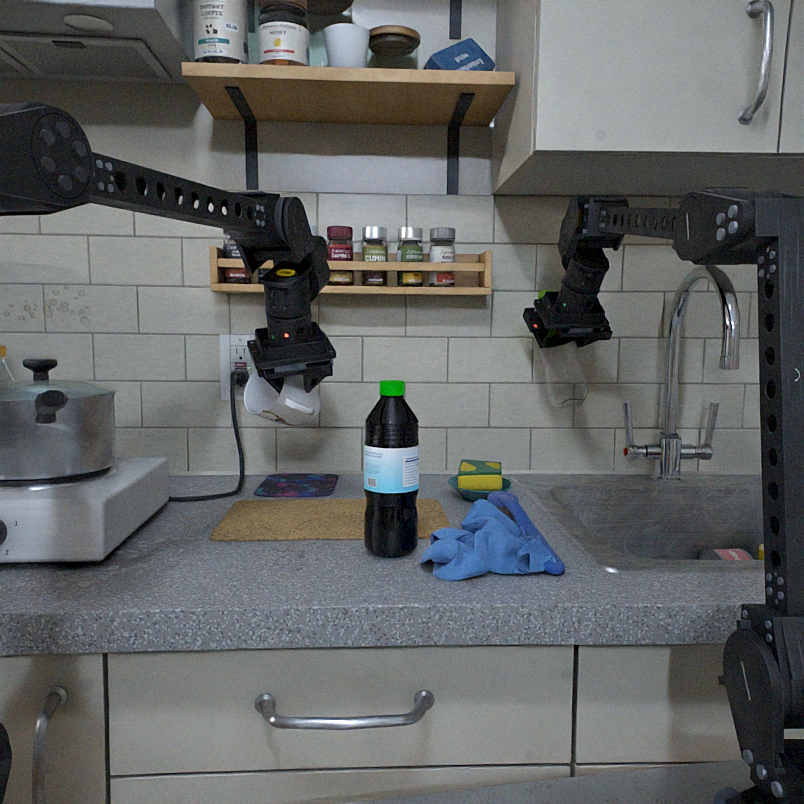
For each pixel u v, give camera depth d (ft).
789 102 3.150
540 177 3.665
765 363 1.971
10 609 2.267
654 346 4.290
